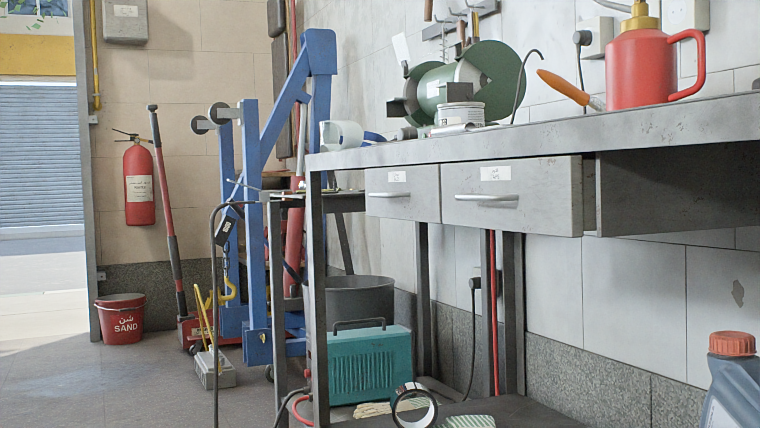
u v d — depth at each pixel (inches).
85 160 151.86
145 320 161.18
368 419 72.79
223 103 108.91
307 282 106.87
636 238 62.15
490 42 59.21
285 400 86.47
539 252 75.82
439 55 94.88
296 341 114.28
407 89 68.60
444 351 97.21
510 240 79.00
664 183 32.63
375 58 115.76
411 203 46.74
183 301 141.52
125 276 159.27
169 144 162.02
